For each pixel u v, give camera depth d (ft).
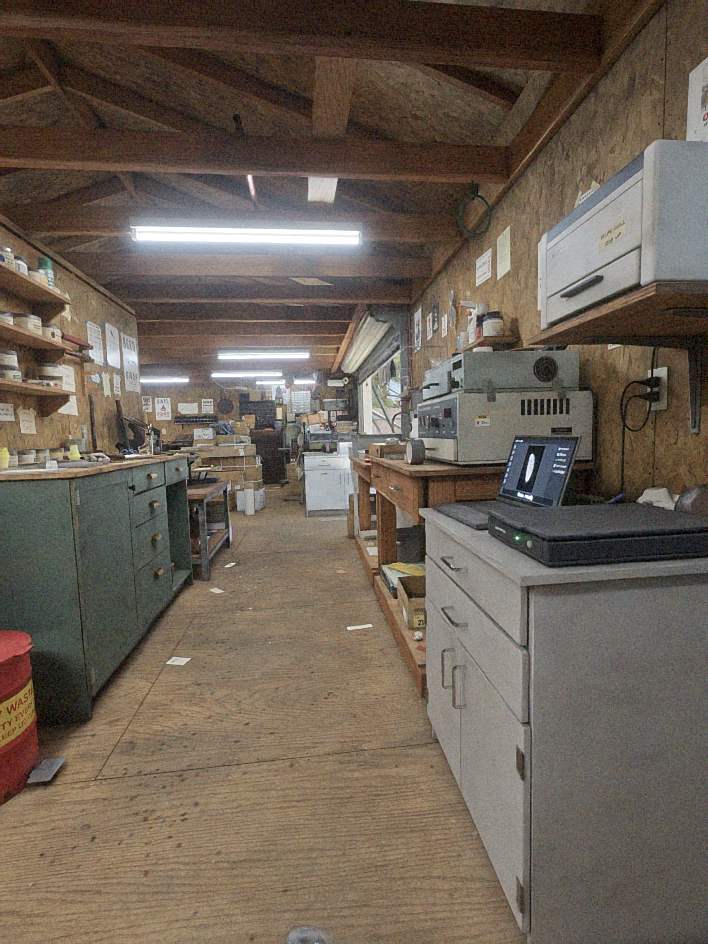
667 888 2.714
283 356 19.682
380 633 7.204
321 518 17.127
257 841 3.577
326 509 17.499
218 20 3.965
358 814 3.802
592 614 2.501
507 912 2.998
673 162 2.366
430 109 7.215
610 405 4.629
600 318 2.856
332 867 3.344
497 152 6.317
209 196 13.036
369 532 11.040
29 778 4.191
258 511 19.131
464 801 3.902
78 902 3.146
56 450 7.451
